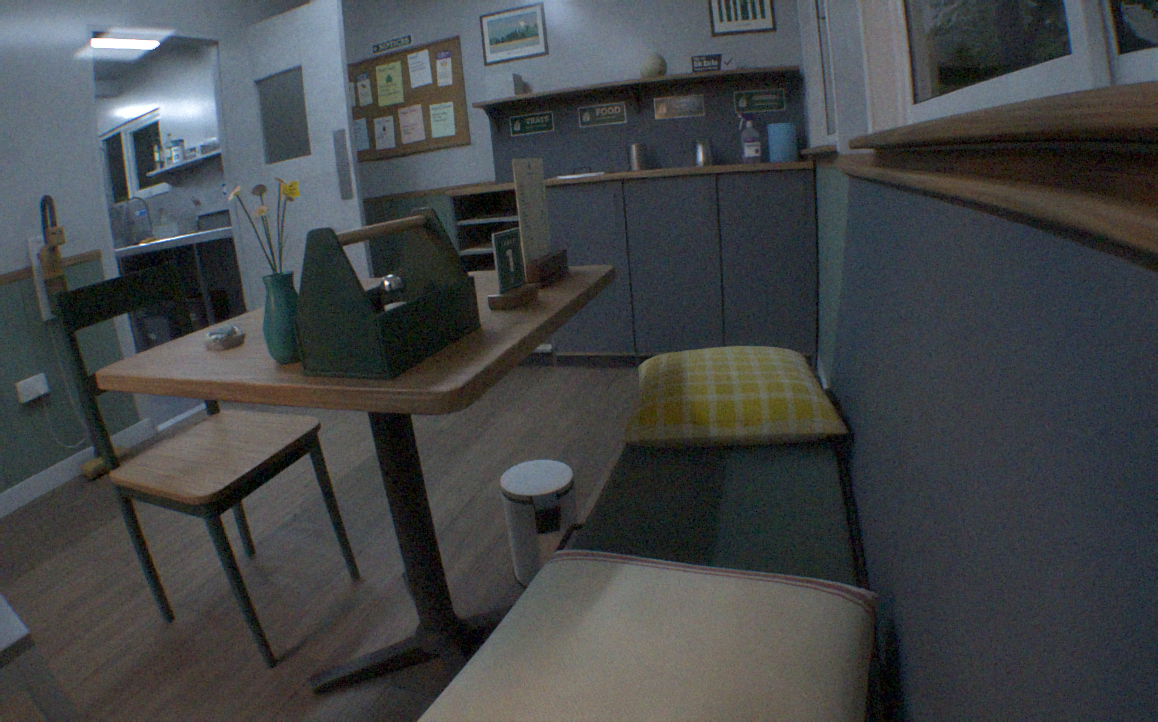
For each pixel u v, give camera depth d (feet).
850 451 3.109
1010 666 0.858
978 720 0.913
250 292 10.734
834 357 4.159
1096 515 0.692
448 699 1.446
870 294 2.947
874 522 2.298
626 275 9.034
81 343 7.195
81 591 4.420
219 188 13.792
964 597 1.191
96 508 6.062
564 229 9.147
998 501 1.109
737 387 3.308
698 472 3.085
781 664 1.364
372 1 11.068
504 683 1.433
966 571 1.217
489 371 2.094
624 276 9.049
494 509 5.780
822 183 6.940
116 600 4.352
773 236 8.151
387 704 3.409
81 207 7.113
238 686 3.500
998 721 0.825
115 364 2.723
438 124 11.346
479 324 2.620
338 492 6.341
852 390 3.270
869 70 3.311
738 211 8.219
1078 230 0.784
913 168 2.469
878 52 3.255
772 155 8.979
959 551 1.292
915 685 1.364
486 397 8.871
